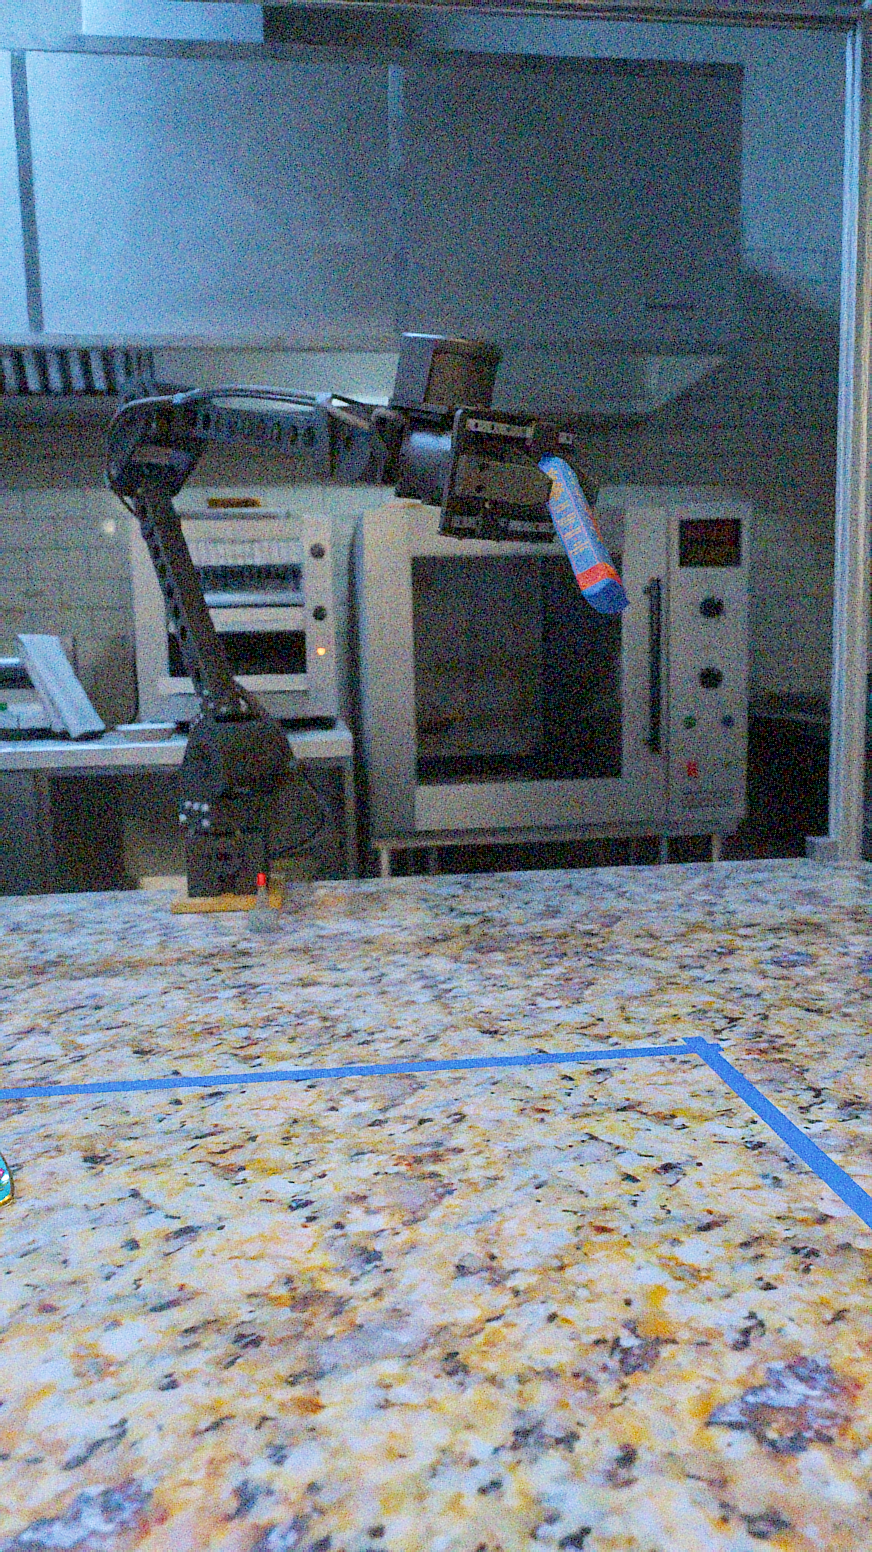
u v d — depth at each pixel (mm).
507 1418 338
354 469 819
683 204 2010
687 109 1988
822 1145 520
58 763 1862
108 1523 300
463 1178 496
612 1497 305
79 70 1854
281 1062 648
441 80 1929
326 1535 294
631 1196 475
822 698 2355
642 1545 288
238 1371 364
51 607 2533
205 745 1033
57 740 2056
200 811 1060
